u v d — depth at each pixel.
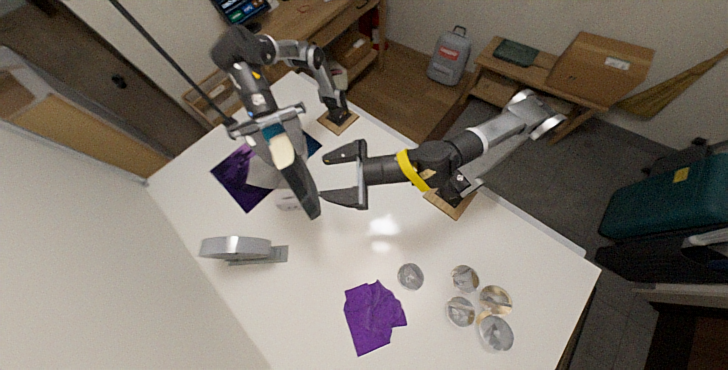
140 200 0.830
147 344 0.431
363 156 0.435
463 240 0.746
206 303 0.652
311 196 0.467
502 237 0.740
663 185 1.133
